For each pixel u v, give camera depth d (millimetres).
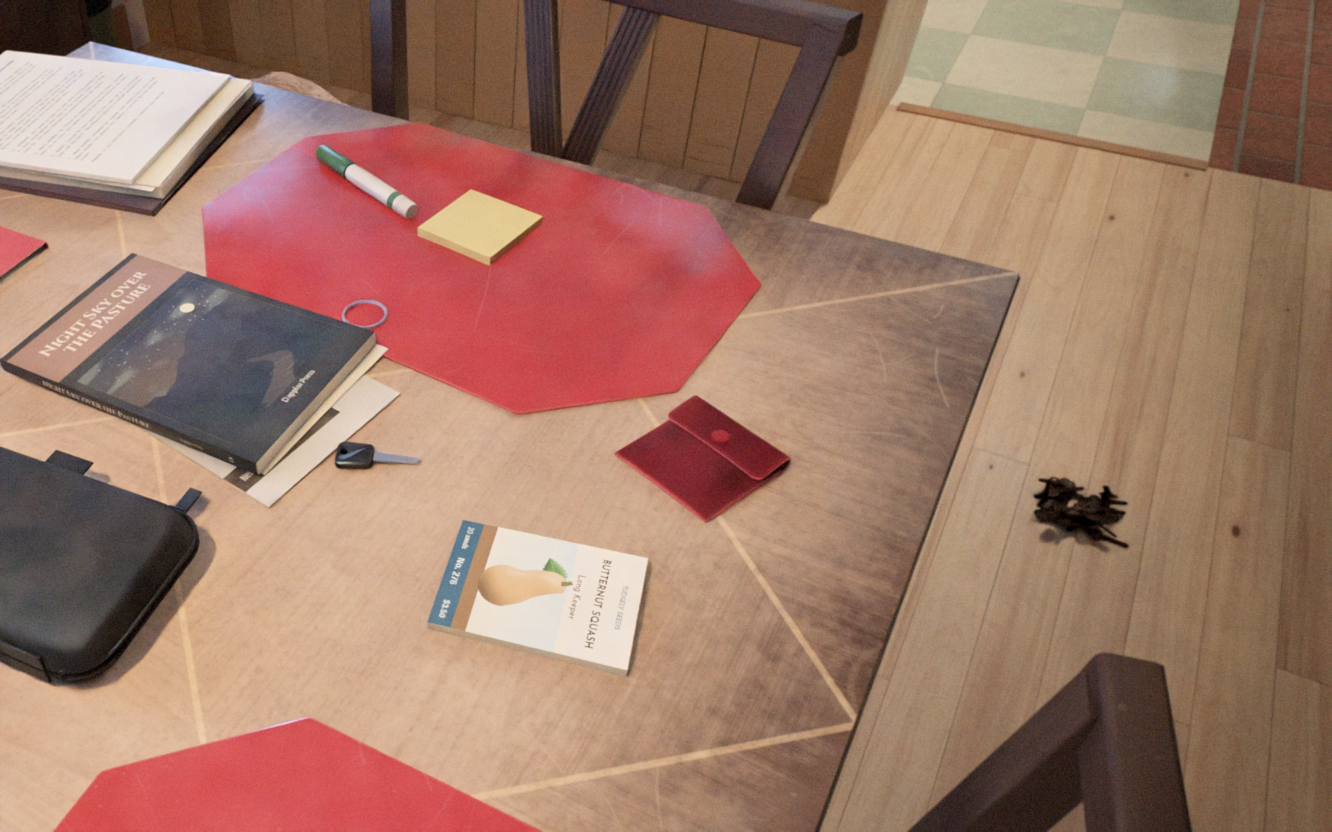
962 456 1701
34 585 614
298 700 592
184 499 689
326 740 570
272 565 662
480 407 753
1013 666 1425
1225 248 2040
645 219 903
